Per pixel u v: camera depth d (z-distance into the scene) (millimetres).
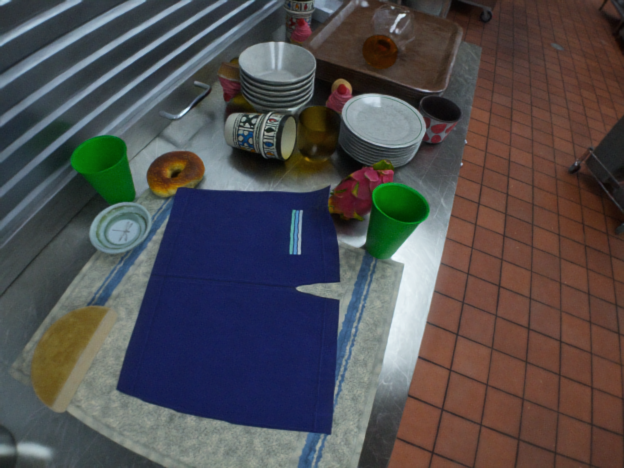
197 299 473
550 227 1807
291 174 634
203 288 483
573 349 1406
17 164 424
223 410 394
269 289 491
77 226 530
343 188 546
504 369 1339
